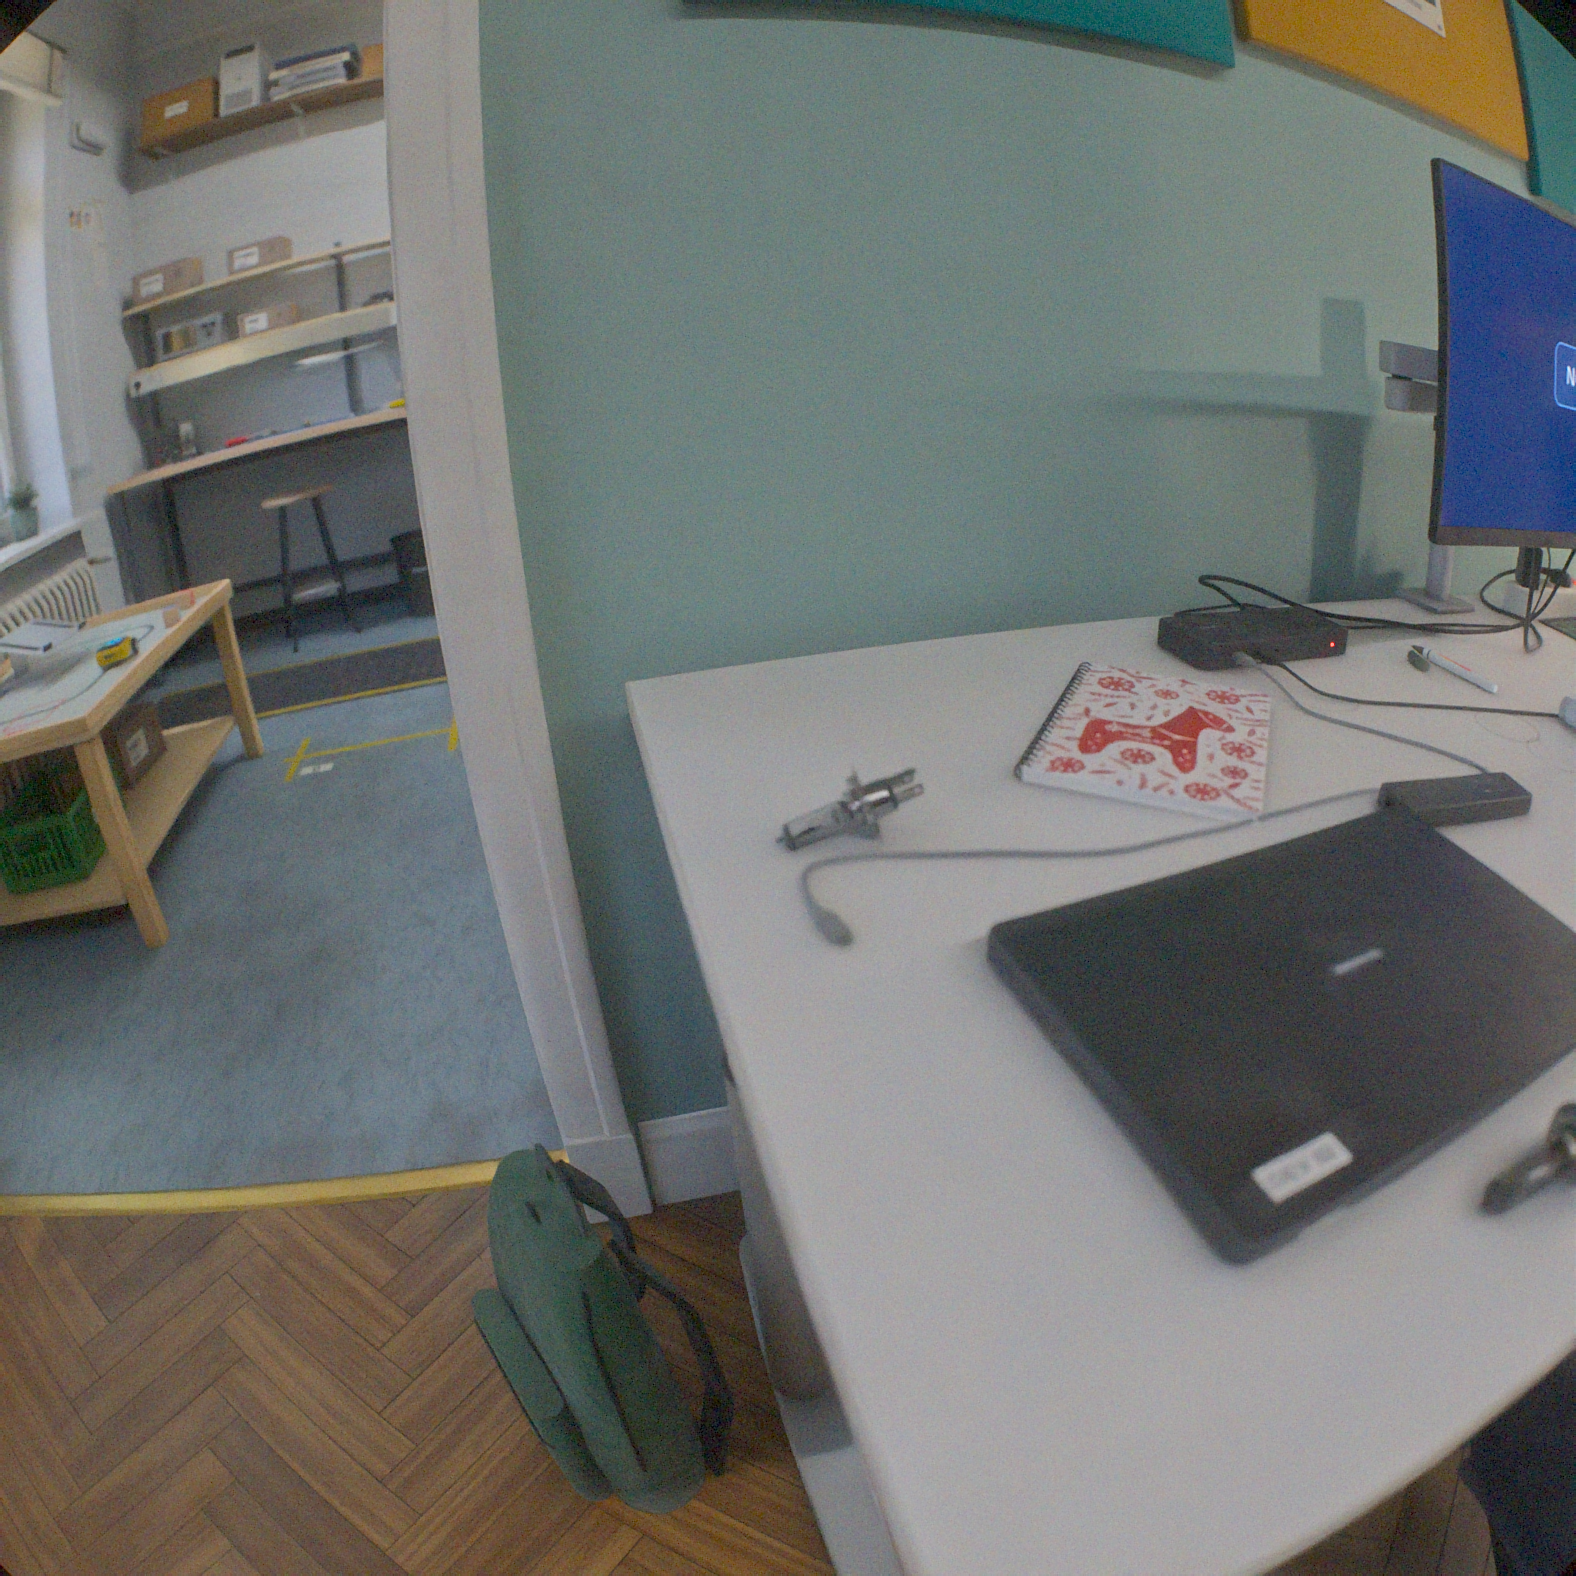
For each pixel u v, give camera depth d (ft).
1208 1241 1.031
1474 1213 0.968
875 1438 0.862
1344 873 1.607
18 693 6.143
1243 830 1.893
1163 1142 1.122
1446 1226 0.965
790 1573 2.466
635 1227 3.917
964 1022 1.460
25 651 6.178
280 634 12.841
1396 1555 2.026
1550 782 1.973
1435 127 2.591
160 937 5.859
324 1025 5.162
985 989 1.526
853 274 2.575
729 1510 2.705
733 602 2.965
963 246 2.596
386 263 11.432
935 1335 0.977
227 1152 4.220
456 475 2.527
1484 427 2.127
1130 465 3.056
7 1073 4.587
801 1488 2.779
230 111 8.872
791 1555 2.532
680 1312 2.627
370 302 11.281
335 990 5.458
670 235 2.406
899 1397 0.907
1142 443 3.028
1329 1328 0.884
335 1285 3.551
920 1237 1.108
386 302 11.184
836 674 2.783
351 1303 3.473
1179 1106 1.171
